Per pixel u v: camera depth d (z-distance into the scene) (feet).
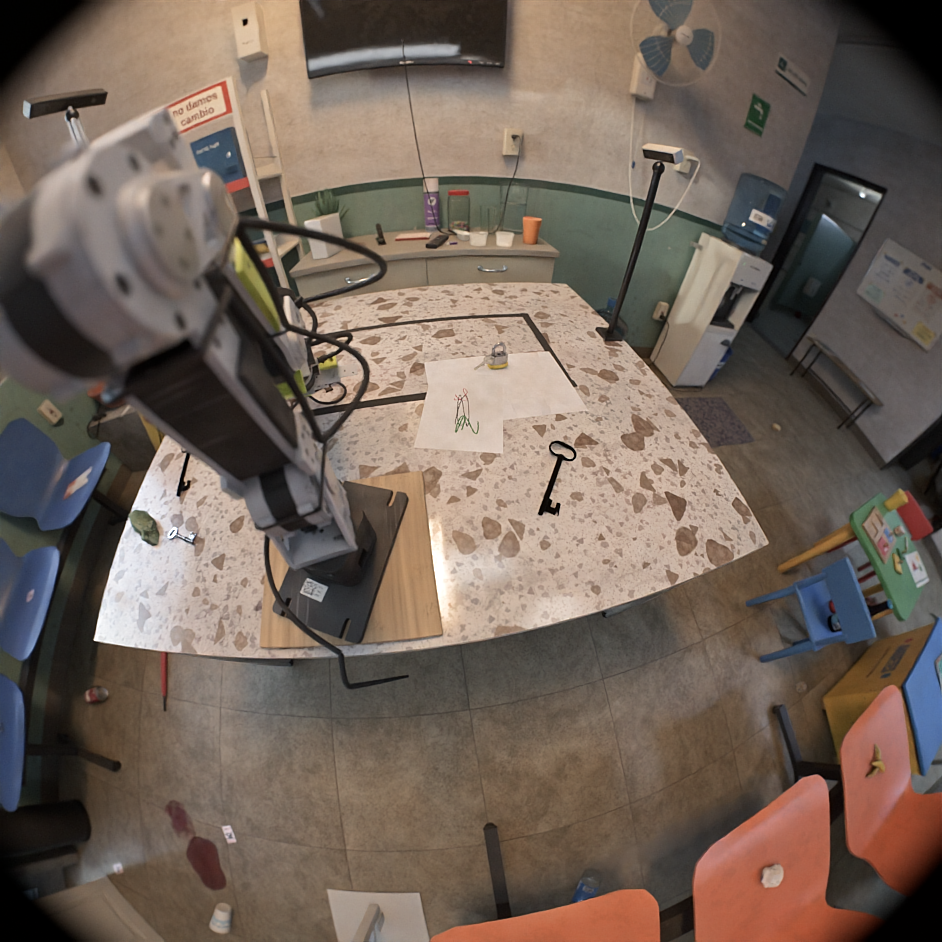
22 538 1.758
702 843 1.437
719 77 1.530
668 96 2.011
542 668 2.865
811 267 8.771
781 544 3.578
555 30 1.462
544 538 1.324
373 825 1.831
